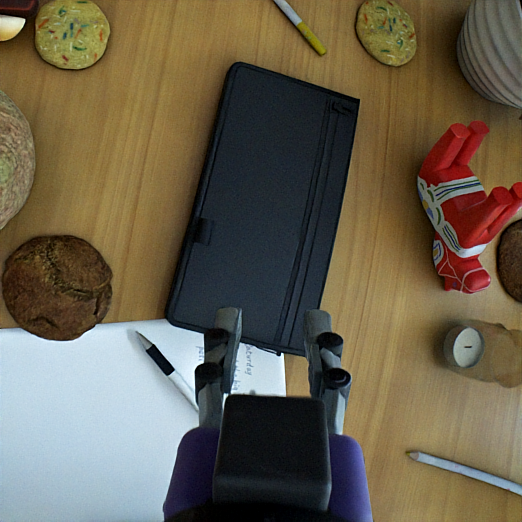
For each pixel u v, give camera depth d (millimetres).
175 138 411
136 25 429
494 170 422
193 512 115
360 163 416
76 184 400
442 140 366
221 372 196
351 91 428
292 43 434
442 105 432
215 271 374
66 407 365
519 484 365
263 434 123
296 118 401
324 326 218
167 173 405
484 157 424
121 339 378
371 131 422
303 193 390
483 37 370
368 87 430
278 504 108
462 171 375
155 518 350
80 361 373
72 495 351
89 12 417
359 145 419
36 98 411
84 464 357
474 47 386
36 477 352
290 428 124
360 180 413
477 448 371
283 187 389
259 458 115
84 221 394
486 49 369
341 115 405
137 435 363
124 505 351
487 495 362
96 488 353
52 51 409
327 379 183
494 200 311
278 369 379
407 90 432
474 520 357
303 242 382
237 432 126
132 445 362
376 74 433
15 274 374
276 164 393
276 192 388
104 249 391
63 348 374
